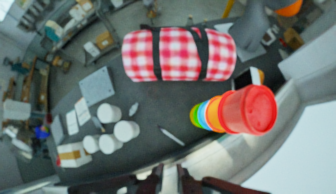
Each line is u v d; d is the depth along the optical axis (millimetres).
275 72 429
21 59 813
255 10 242
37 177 630
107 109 378
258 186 144
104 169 411
